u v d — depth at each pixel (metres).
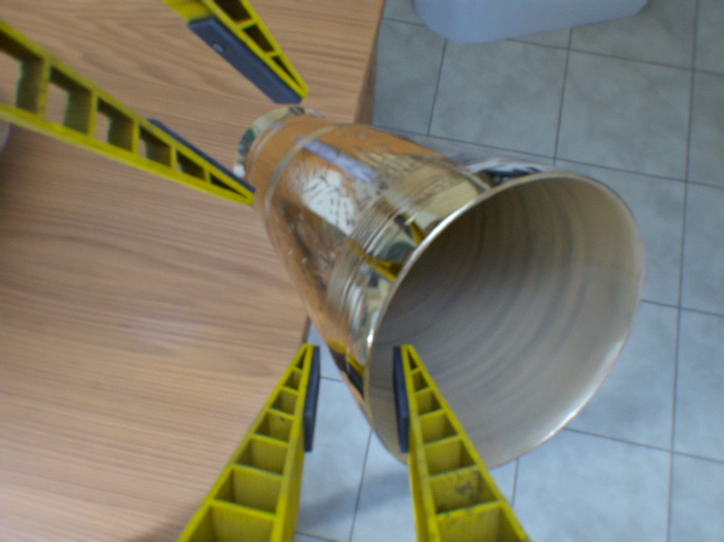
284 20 0.576
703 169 1.343
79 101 0.122
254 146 0.256
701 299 1.258
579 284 0.176
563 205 0.166
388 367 0.193
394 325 0.215
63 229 0.516
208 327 0.491
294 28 0.574
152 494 0.455
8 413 0.473
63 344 0.488
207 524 0.102
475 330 0.202
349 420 1.191
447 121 1.382
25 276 0.504
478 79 1.413
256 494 0.112
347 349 0.134
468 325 0.205
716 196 1.324
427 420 0.128
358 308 0.129
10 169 0.533
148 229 0.516
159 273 0.505
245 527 0.101
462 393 0.185
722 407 1.195
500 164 0.134
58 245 0.512
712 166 1.345
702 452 1.171
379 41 1.445
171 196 0.525
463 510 0.101
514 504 1.145
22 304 0.498
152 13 0.579
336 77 0.558
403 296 0.228
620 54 1.430
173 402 0.474
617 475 1.160
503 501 0.103
